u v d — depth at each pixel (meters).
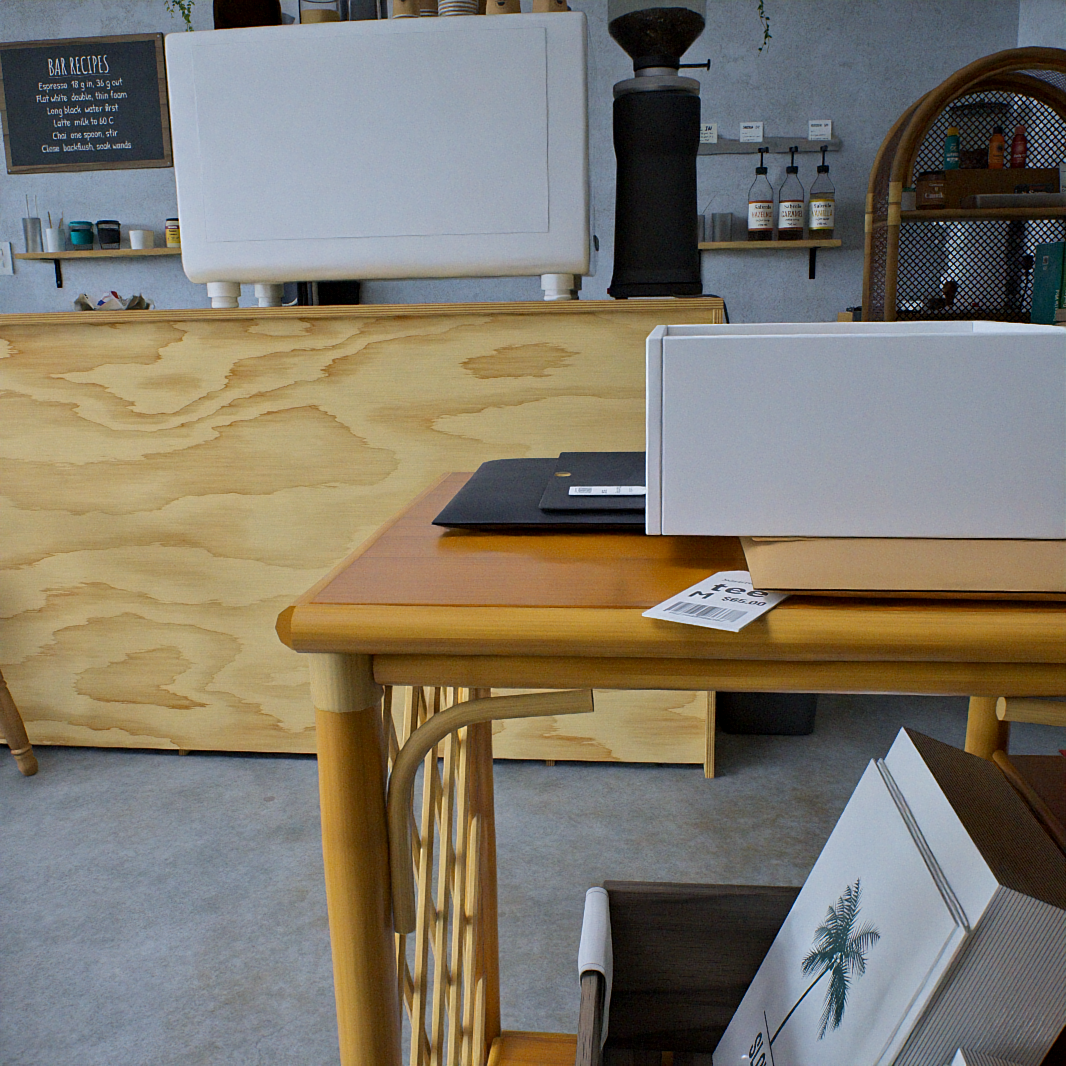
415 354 1.989
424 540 0.609
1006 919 0.593
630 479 0.700
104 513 2.125
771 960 0.857
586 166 1.955
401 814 0.513
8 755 2.259
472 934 0.857
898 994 0.633
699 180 3.420
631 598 0.482
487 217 1.978
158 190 3.607
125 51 3.502
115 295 2.485
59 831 1.922
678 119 2.093
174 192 3.603
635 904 0.877
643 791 2.044
